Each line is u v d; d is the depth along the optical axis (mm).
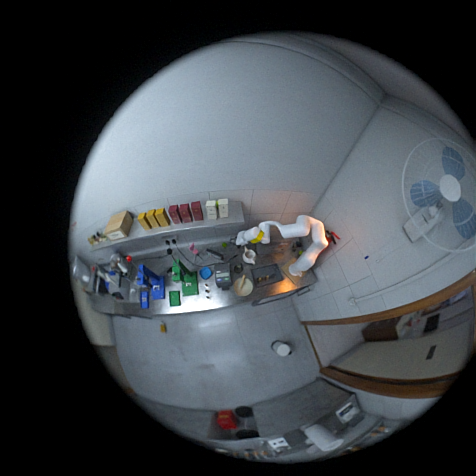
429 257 387
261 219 1117
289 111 409
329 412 491
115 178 203
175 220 582
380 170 564
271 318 1746
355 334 1926
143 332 854
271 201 967
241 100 299
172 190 546
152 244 789
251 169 671
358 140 616
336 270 1068
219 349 1270
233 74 156
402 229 527
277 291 1109
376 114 395
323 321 1284
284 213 1149
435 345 444
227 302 926
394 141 401
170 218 608
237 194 798
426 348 539
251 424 573
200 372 959
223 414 553
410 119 221
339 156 736
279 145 584
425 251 409
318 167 795
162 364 740
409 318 1422
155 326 1026
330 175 888
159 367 676
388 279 633
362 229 787
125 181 279
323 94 325
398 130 339
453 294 223
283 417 556
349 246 913
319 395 871
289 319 1812
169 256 917
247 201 885
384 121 381
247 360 1304
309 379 1314
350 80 212
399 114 263
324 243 749
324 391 927
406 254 519
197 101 215
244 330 1536
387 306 629
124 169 224
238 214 787
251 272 1103
